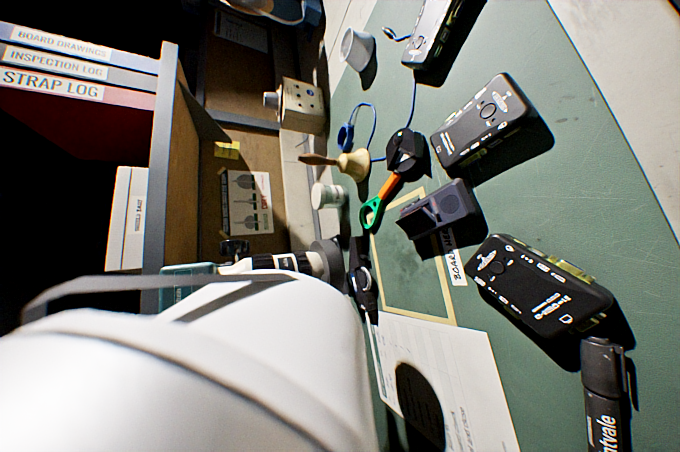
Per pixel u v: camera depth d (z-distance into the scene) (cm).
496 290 18.5
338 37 51.2
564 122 15.1
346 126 45.7
